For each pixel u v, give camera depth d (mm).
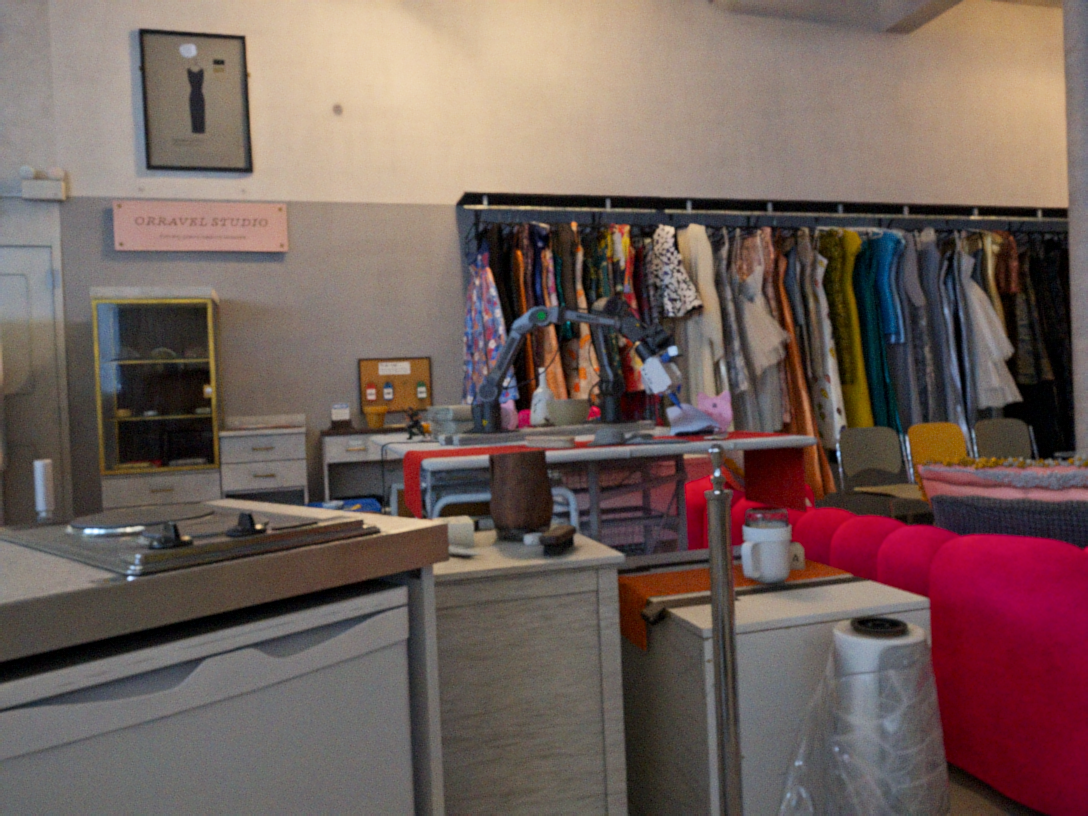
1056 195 7255
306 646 986
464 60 5806
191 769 861
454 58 5787
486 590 1463
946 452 5320
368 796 1015
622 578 1980
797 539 2842
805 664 1624
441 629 1445
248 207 5381
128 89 5214
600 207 6039
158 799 837
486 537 1771
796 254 6118
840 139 6650
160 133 5254
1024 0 7080
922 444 5278
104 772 802
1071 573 1951
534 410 3577
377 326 5637
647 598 1812
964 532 2364
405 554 1058
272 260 5450
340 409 5390
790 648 1615
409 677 1138
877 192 6745
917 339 6316
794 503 2397
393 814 1040
